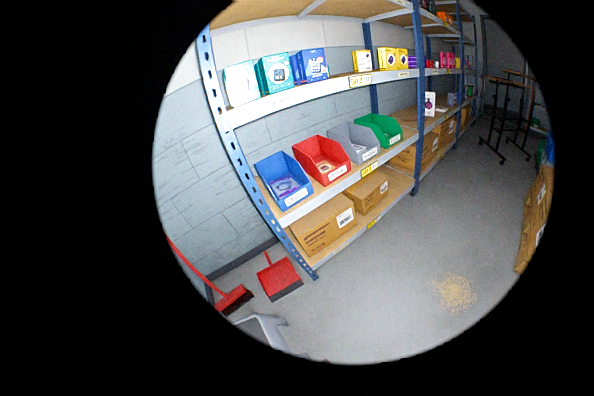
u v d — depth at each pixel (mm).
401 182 1257
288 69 441
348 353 450
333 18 770
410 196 1322
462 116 2022
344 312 652
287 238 602
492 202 1078
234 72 333
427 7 754
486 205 1072
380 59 693
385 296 707
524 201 968
